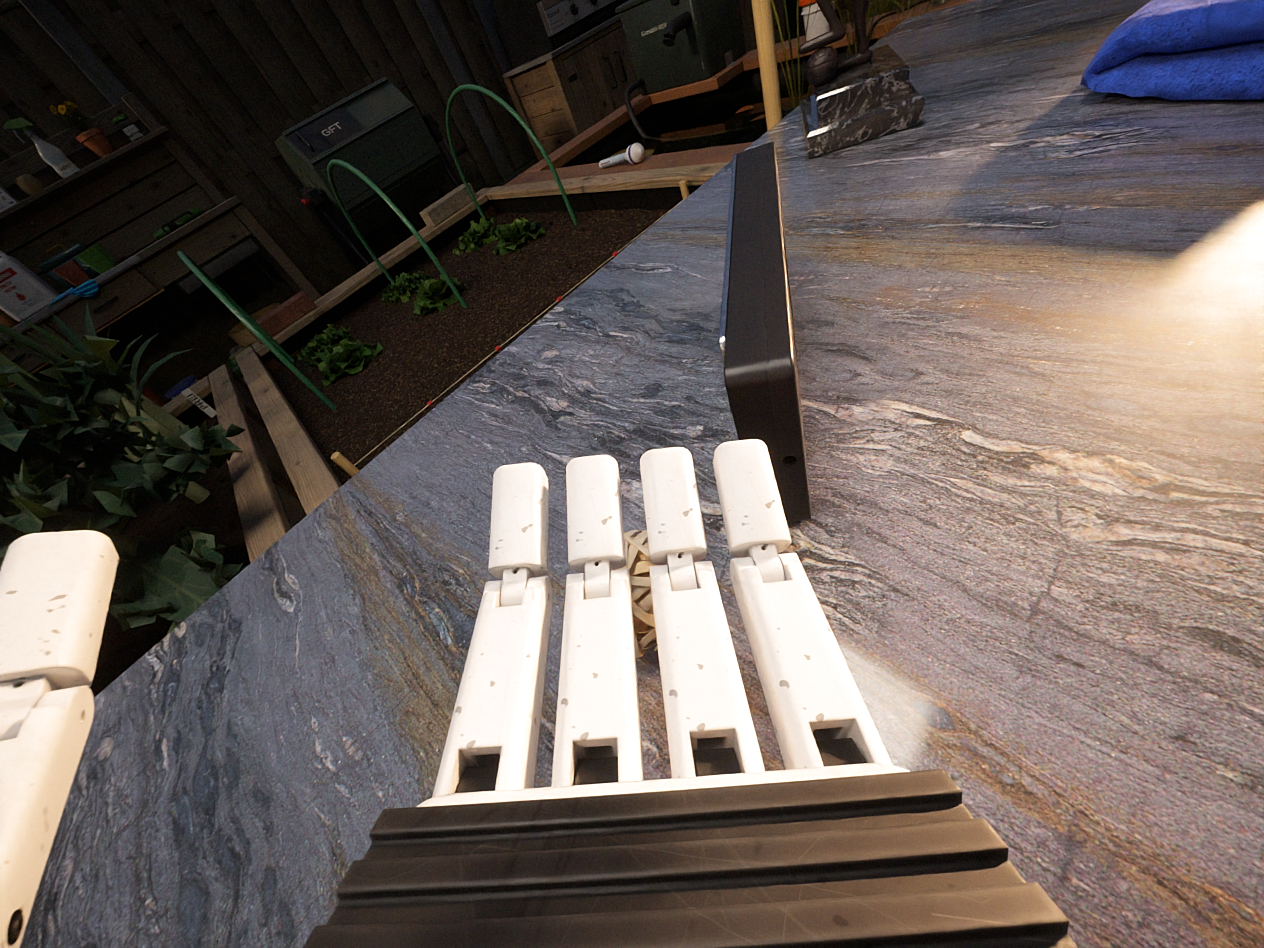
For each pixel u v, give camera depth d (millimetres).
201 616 335
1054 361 217
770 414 163
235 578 351
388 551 305
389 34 2758
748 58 1695
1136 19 315
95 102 2158
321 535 346
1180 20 292
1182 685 132
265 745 239
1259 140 261
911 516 194
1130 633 144
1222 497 158
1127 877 114
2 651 73
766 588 101
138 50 2182
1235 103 289
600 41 2929
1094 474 178
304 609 298
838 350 274
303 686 256
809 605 96
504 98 3316
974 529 182
